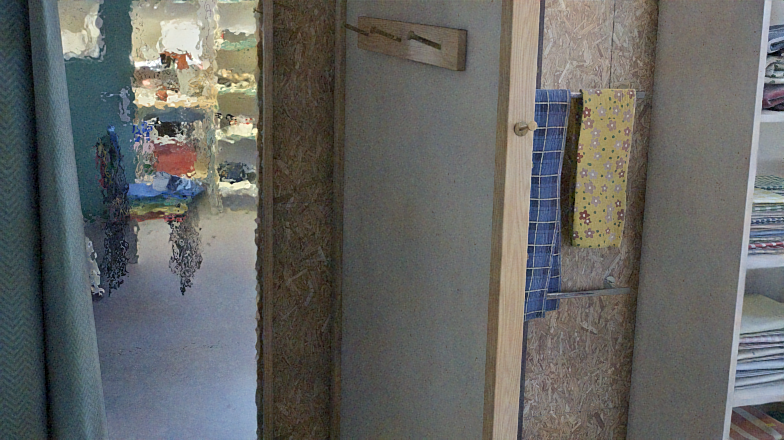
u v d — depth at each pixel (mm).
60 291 1545
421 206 2103
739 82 2529
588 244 2795
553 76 2790
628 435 3088
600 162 2761
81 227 1572
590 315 2978
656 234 2903
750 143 2501
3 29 1486
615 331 3014
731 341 2603
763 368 2726
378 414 2437
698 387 2744
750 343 2730
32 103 1551
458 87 1893
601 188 2779
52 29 1460
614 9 2805
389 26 2184
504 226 1702
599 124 2738
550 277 2837
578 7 2771
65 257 1520
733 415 2976
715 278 2655
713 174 2644
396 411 2310
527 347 2937
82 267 1568
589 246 2796
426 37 1983
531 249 2749
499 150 1701
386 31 2203
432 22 2001
